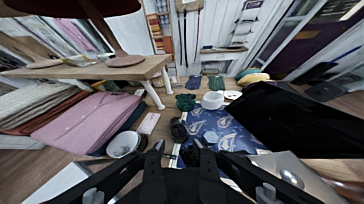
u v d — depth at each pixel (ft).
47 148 3.472
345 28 3.216
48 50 3.236
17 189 2.541
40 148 3.439
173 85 1.923
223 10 3.416
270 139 0.777
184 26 3.971
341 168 0.662
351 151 0.461
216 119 1.115
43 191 1.098
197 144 0.347
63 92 1.127
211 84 1.744
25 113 0.913
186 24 4.009
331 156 0.515
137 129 1.096
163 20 3.850
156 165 0.188
